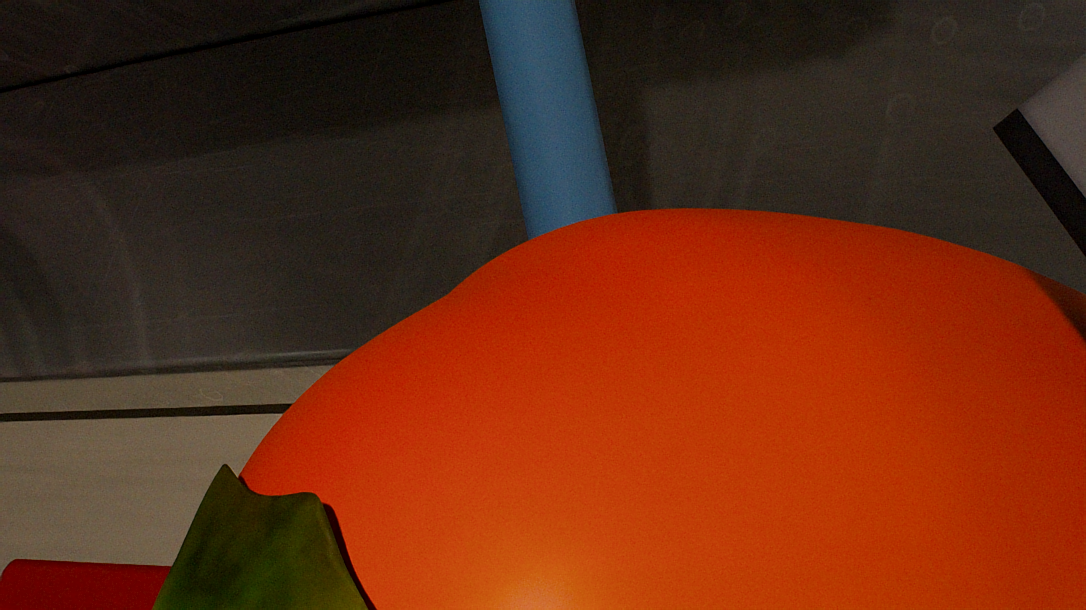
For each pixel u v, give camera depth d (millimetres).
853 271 100
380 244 389
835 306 96
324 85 429
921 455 91
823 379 92
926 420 92
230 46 459
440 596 86
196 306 410
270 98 438
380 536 88
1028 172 94
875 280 100
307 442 95
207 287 411
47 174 471
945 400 93
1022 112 97
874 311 97
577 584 85
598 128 304
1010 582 89
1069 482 94
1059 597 91
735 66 364
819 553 87
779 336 94
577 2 399
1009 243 308
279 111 433
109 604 285
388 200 395
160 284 421
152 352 409
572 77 298
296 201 411
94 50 482
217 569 92
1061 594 91
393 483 89
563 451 88
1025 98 323
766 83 357
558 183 300
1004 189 315
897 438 91
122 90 474
